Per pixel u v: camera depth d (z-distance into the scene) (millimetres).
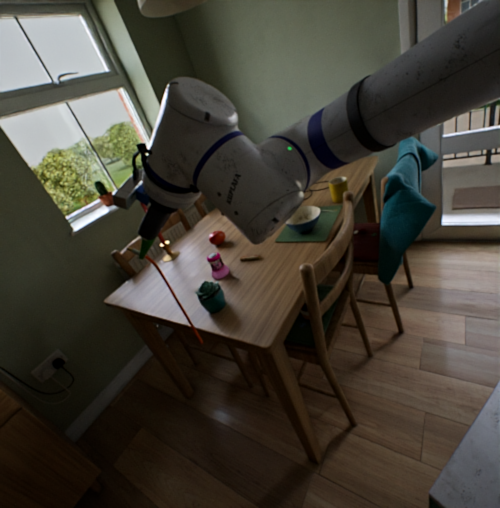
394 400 1236
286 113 2027
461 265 1749
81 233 1571
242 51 1933
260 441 1270
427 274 1775
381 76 308
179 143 369
